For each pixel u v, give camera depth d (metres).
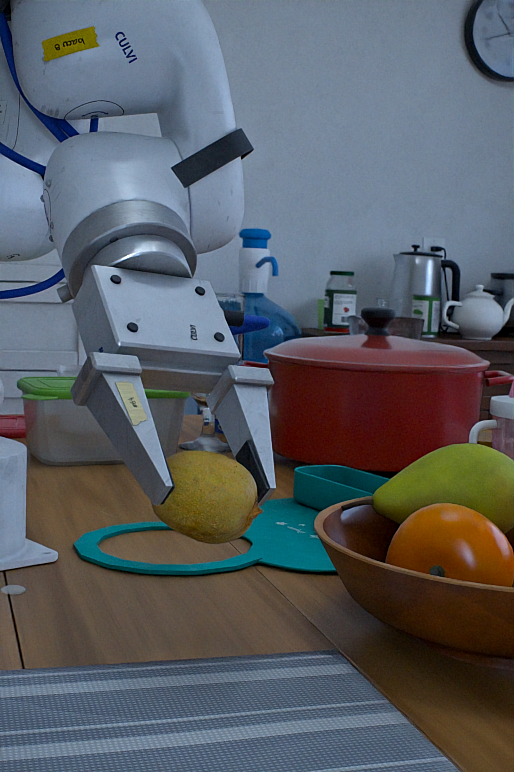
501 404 0.976
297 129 2.959
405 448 1.050
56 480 0.998
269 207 2.963
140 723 0.467
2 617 0.606
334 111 2.984
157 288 0.587
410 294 2.895
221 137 0.636
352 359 1.045
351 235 3.043
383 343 1.092
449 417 1.064
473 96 3.100
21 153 0.764
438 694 0.521
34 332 2.384
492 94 3.117
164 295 0.586
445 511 0.568
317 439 1.067
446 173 3.105
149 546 0.777
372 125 3.021
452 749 0.459
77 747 0.442
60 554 0.744
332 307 2.751
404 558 0.568
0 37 0.652
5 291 0.766
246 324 0.653
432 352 1.069
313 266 3.021
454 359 1.069
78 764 0.427
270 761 0.435
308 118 2.965
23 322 2.374
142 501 0.925
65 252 0.605
